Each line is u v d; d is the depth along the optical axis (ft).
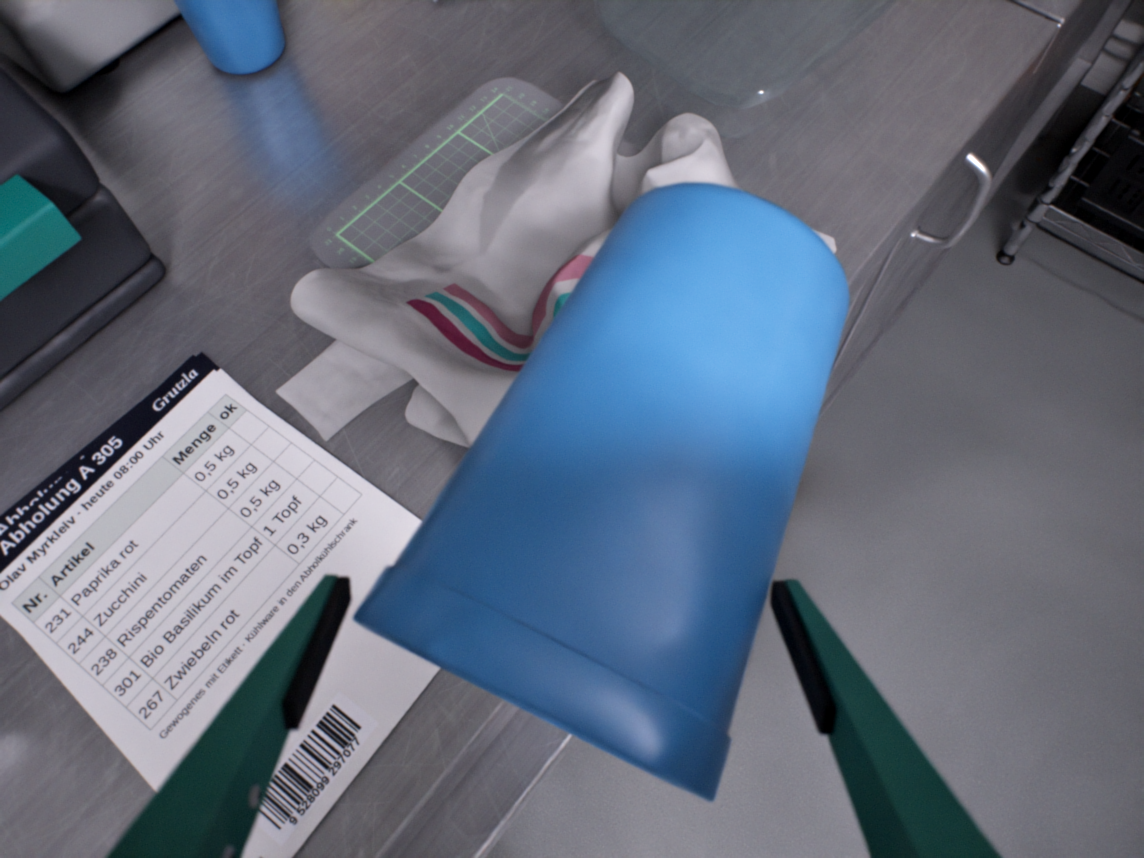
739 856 3.812
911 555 4.401
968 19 1.860
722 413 0.463
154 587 1.323
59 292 1.401
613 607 0.419
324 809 1.183
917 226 2.921
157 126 1.754
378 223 1.625
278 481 1.397
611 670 0.407
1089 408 4.753
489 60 1.824
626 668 0.411
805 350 0.499
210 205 1.662
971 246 5.243
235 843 0.333
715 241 0.499
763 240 0.503
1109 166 4.397
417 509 1.384
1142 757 3.968
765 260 0.499
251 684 0.385
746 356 0.477
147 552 1.348
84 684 1.261
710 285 0.487
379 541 1.351
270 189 1.678
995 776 3.941
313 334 1.531
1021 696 4.093
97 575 1.333
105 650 1.282
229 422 1.445
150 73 1.820
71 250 1.374
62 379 1.498
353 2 1.908
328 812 1.191
